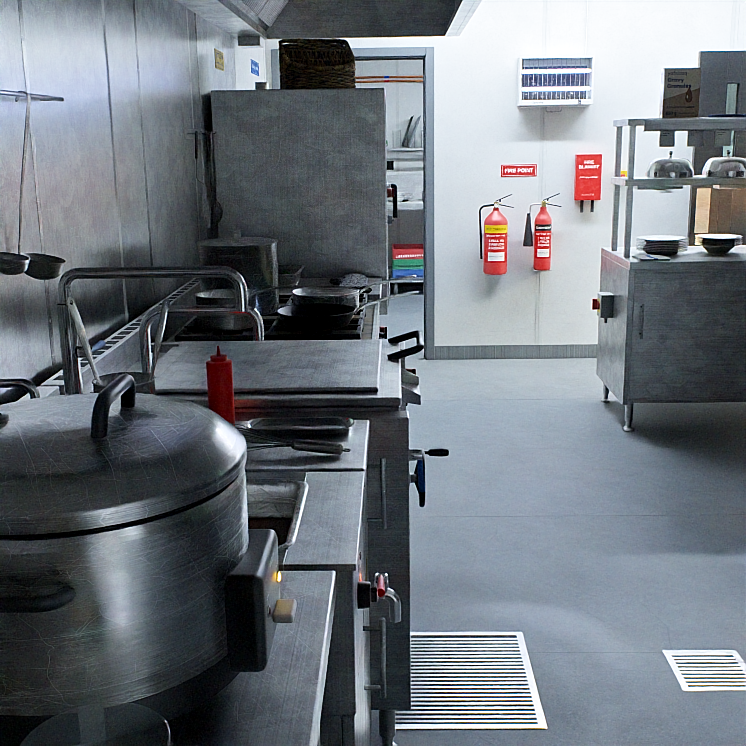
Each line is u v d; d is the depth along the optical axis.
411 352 2.674
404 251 9.607
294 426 2.160
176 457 1.020
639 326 4.996
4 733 0.988
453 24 4.711
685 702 2.684
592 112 6.476
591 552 3.661
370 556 2.308
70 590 0.945
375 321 3.530
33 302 2.267
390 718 2.445
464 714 2.638
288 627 1.272
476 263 6.726
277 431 2.090
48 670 0.971
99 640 0.976
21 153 2.203
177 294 3.510
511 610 3.221
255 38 5.081
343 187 4.423
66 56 2.513
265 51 6.422
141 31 3.265
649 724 2.586
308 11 5.225
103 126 2.827
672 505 4.113
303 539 1.552
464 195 6.619
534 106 6.441
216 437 1.091
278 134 4.373
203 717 1.076
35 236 2.284
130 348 2.765
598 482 4.400
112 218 2.908
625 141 6.516
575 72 6.315
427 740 2.532
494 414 5.506
